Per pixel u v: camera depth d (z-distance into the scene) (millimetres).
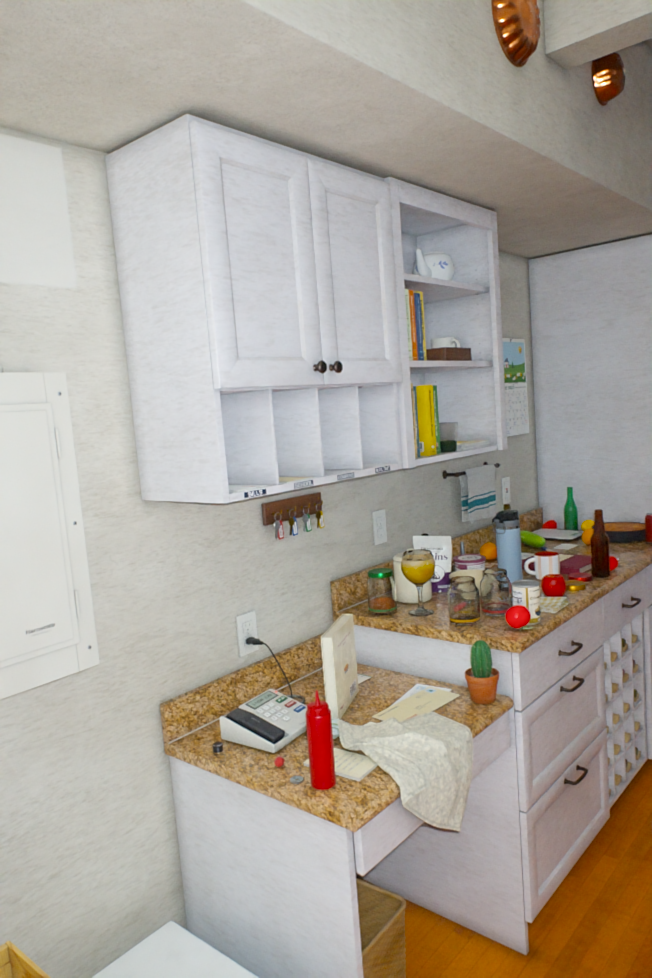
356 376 1858
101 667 1672
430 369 2380
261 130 1595
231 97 1420
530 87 1840
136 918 1757
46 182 1551
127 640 1724
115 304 1684
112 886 1704
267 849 1614
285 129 1600
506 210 2443
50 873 1584
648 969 1935
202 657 1900
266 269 1616
